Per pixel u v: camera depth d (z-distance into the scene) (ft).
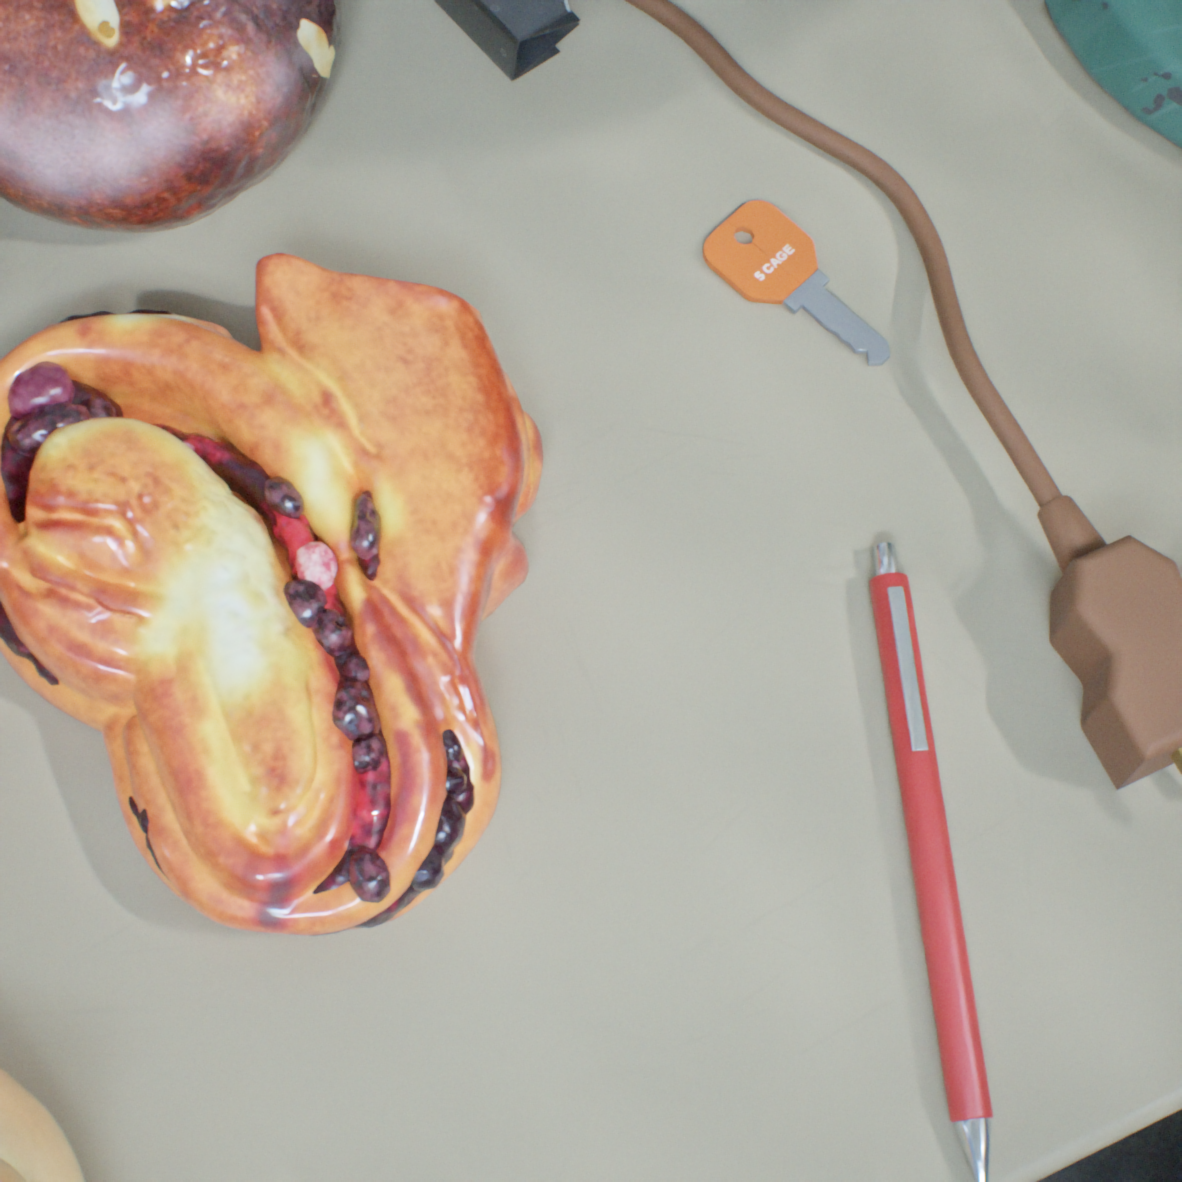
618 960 1.601
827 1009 1.593
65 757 1.639
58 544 1.563
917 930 1.614
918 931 1.614
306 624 1.562
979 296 1.786
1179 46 1.786
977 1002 1.598
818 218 1.805
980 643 1.688
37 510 1.573
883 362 1.760
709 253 1.783
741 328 1.770
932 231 1.781
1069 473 1.737
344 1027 1.579
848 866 1.628
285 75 1.687
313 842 1.519
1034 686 1.678
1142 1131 4.039
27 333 1.751
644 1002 1.591
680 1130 1.562
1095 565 1.617
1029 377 1.763
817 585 1.700
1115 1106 1.577
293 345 1.631
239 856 1.512
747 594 1.696
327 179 1.804
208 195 1.708
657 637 1.683
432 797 1.551
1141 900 1.626
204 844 1.519
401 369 1.628
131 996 1.582
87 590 1.552
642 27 1.860
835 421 1.746
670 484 1.724
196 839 1.524
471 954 1.599
